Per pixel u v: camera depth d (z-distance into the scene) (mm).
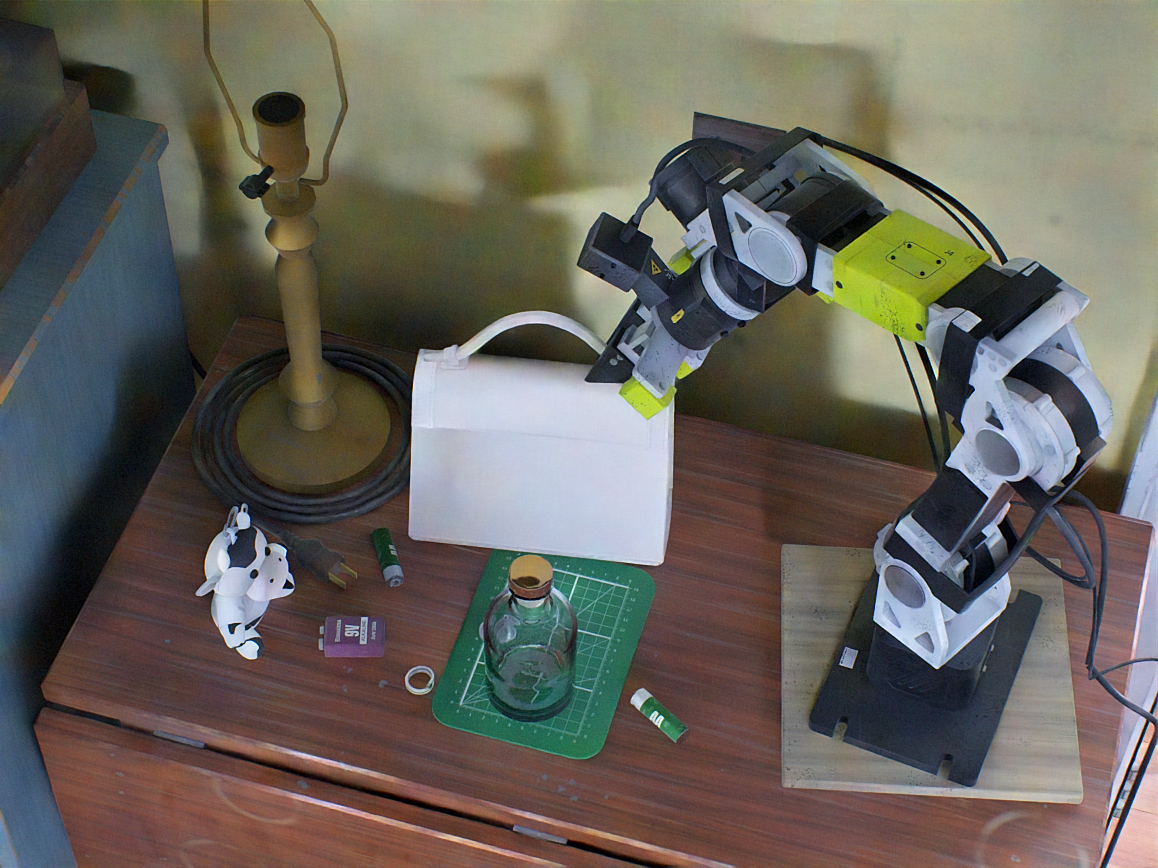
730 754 1692
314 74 1839
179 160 1964
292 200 1661
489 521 1787
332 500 1830
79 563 1909
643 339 1633
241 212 1992
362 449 1849
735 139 1756
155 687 1720
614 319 1959
